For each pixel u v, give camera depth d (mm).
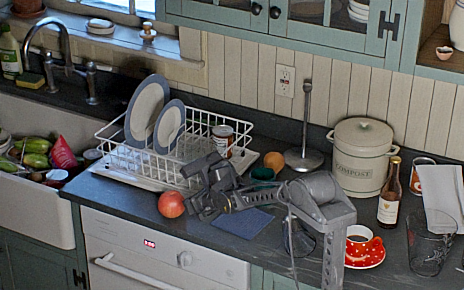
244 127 2777
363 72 2459
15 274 2877
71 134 3015
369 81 2464
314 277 2101
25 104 3067
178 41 2896
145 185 2447
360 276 2103
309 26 2119
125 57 2933
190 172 2082
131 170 2540
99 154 2902
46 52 2973
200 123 2654
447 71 1986
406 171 2533
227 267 2280
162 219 2325
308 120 2646
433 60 2041
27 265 2813
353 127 2382
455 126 2392
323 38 2115
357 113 2538
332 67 2505
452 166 2354
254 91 2700
